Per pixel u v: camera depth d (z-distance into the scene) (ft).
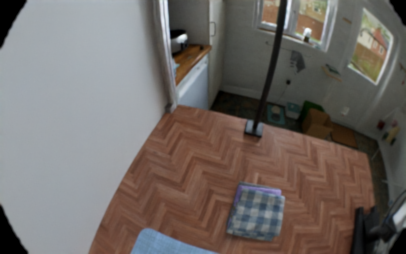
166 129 1.654
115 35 0.741
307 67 4.658
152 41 1.161
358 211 0.742
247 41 4.887
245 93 6.733
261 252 0.794
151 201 1.113
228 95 6.846
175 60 2.870
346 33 2.704
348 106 5.005
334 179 1.148
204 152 1.462
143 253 0.767
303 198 1.078
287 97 6.093
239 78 6.298
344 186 1.059
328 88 4.809
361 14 1.685
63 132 0.563
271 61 0.996
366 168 1.129
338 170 1.212
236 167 1.350
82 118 0.705
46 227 0.287
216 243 0.884
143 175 1.277
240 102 6.524
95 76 0.724
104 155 0.969
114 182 1.116
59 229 0.405
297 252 0.723
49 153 0.457
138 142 1.423
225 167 1.353
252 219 0.978
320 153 1.396
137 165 1.344
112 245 0.757
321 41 3.768
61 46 0.384
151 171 1.310
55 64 0.394
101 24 0.579
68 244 0.426
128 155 1.292
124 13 0.703
